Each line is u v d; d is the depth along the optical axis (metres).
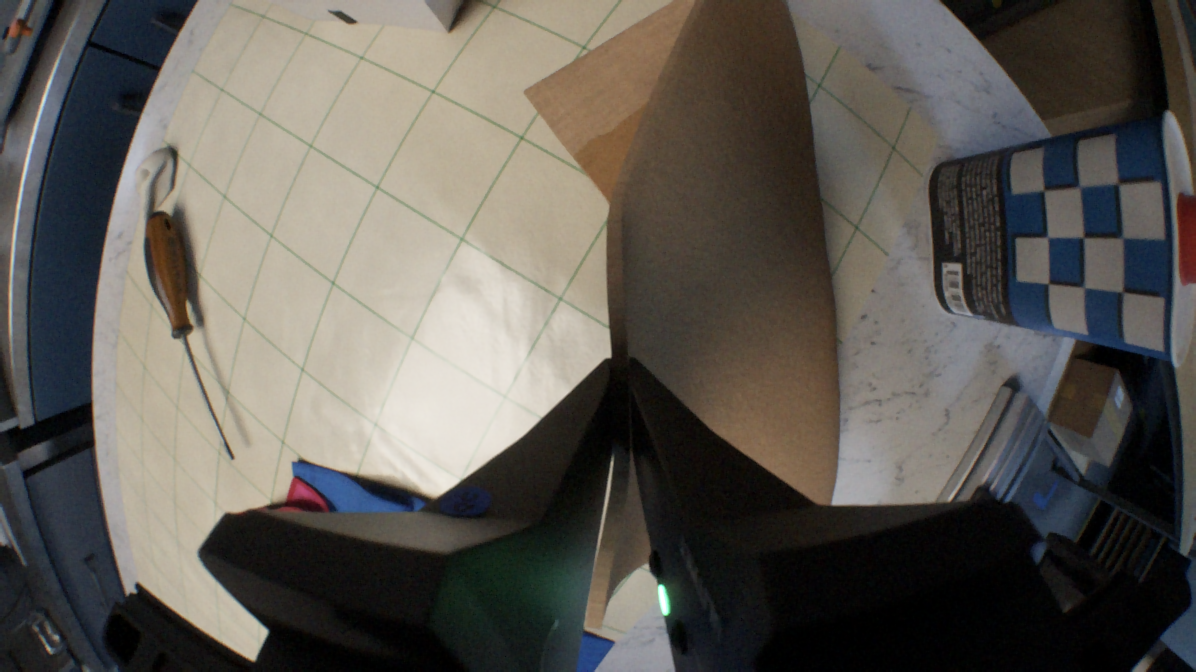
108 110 0.173
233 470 0.216
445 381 0.215
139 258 0.191
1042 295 0.135
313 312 0.207
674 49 0.099
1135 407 0.776
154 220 0.165
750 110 0.121
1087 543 1.319
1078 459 0.941
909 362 0.229
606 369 0.092
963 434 0.239
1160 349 0.070
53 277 0.162
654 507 0.066
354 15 0.171
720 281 0.133
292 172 0.195
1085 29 0.344
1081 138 0.099
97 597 0.213
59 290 0.175
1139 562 0.896
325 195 0.199
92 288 0.232
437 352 0.213
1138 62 0.226
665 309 0.122
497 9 0.191
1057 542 0.133
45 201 0.126
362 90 0.192
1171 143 0.053
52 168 0.123
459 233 0.206
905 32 0.201
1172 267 0.060
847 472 0.236
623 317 0.095
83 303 0.221
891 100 0.207
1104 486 1.254
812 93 0.205
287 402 0.212
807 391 0.162
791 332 0.154
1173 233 0.057
